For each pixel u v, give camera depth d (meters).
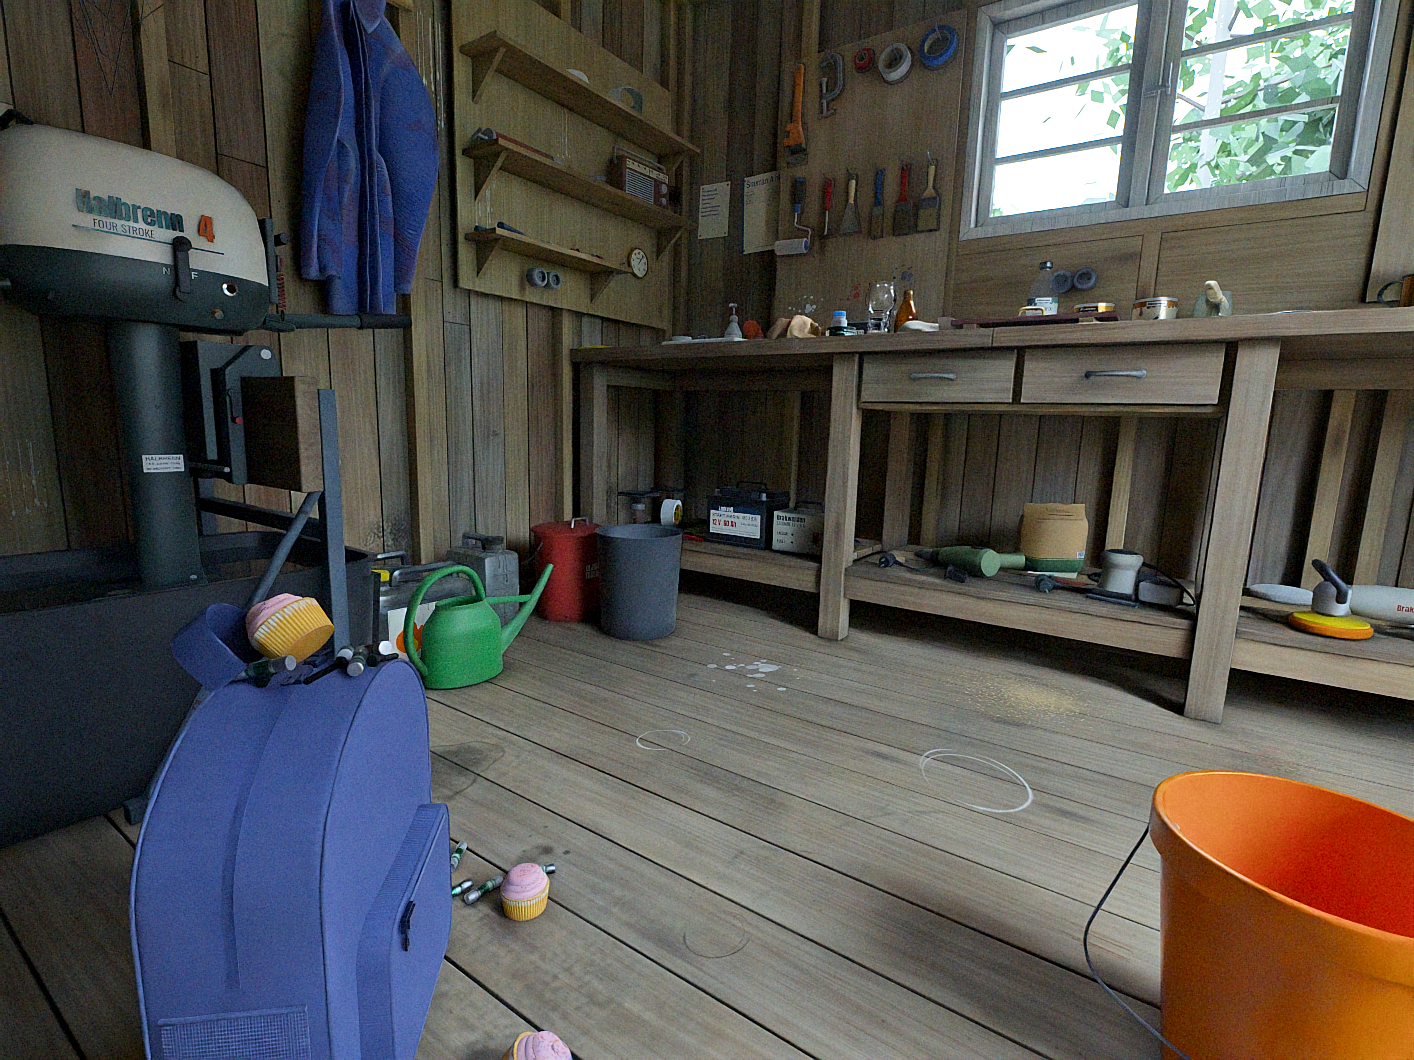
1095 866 1.010
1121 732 1.468
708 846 1.031
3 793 0.962
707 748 1.339
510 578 1.979
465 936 0.838
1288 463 1.887
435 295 2.093
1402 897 0.650
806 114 2.496
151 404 1.212
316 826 0.502
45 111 1.363
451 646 1.575
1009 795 1.201
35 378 1.393
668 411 2.911
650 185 2.555
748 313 2.796
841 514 1.981
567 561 2.101
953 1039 0.717
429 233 2.054
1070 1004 0.765
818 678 1.729
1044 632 1.719
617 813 1.110
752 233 2.741
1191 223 1.909
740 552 2.209
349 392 1.915
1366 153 1.698
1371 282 1.708
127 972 0.771
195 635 0.570
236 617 0.623
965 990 0.780
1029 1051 0.705
